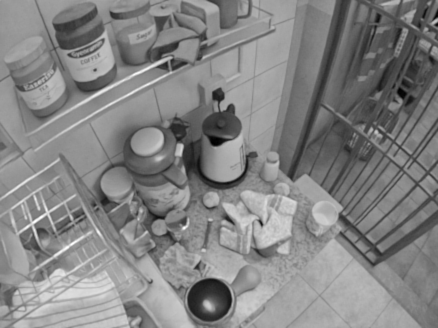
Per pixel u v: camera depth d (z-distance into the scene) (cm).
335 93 174.6
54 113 45.5
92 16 39.0
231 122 80.2
